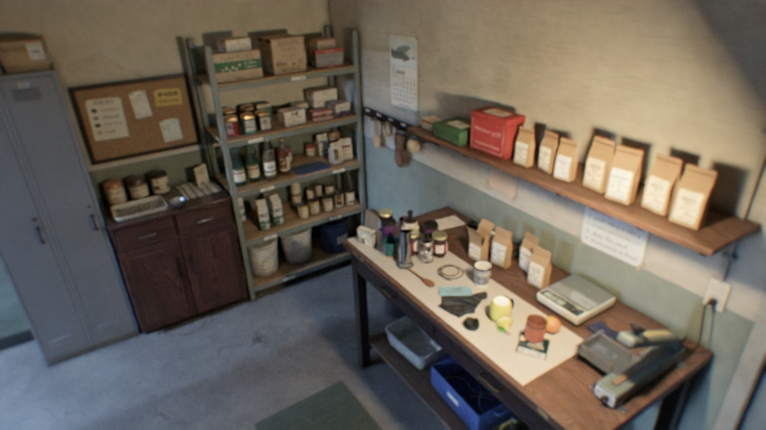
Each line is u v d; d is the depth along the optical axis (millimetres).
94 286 3170
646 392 1742
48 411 2888
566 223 2351
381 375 3068
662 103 1820
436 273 2434
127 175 3387
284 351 3282
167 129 3400
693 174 1590
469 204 2927
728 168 1691
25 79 2585
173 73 3306
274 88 3719
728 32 1583
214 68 3004
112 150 3265
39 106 2660
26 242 2868
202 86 3436
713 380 1942
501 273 2424
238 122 3603
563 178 2000
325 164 3799
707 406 1993
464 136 2402
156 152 3413
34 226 2860
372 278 2638
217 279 3535
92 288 3168
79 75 3026
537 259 2263
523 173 2086
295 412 2826
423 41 2880
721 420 1948
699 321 1925
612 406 1675
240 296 3697
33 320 3048
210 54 2962
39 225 2872
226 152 3239
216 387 3017
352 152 4017
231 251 3512
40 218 2862
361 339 3011
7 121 2610
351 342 3342
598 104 2040
